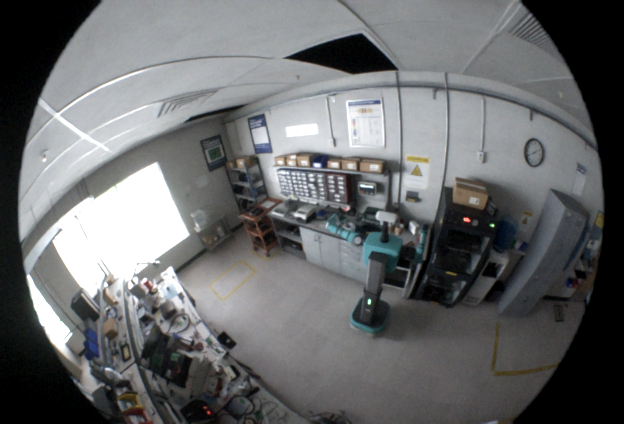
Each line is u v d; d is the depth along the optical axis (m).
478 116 1.087
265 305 2.419
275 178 3.386
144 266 2.474
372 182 2.222
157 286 1.800
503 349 0.792
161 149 2.526
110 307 0.783
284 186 3.007
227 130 3.601
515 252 1.136
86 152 0.601
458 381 0.842
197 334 1.253
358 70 1.404
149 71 0.390
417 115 1.514
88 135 0.430
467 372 0.875
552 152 0.517
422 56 0.802
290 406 1.112
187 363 0.775
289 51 0.767
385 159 1.995
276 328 2.068
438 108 1.334
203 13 0.233
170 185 2.840
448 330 1.484
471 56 0.518
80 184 1.183
